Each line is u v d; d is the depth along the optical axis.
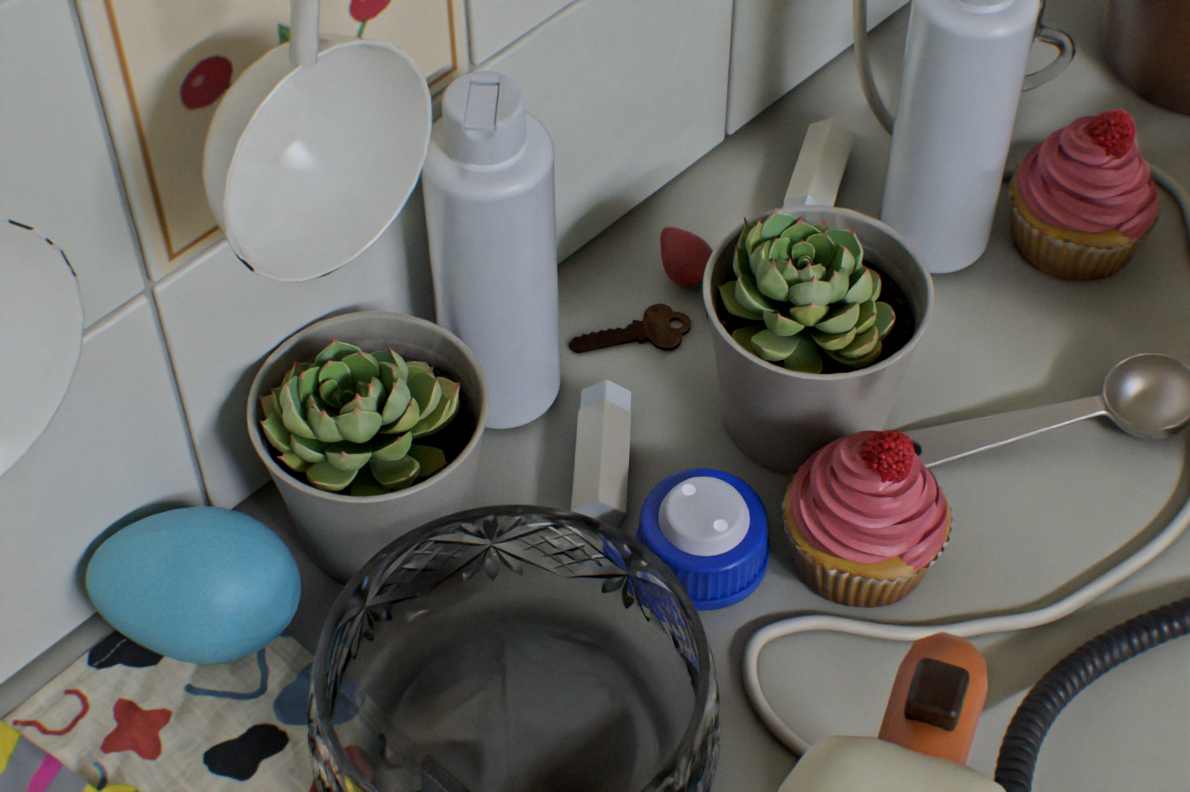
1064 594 0.811
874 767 0.575
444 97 0.739
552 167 0.760
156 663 0.789
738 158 0.958
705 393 0.872
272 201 0.667
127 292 0.703
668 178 0.940
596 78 0.846
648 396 0.871
